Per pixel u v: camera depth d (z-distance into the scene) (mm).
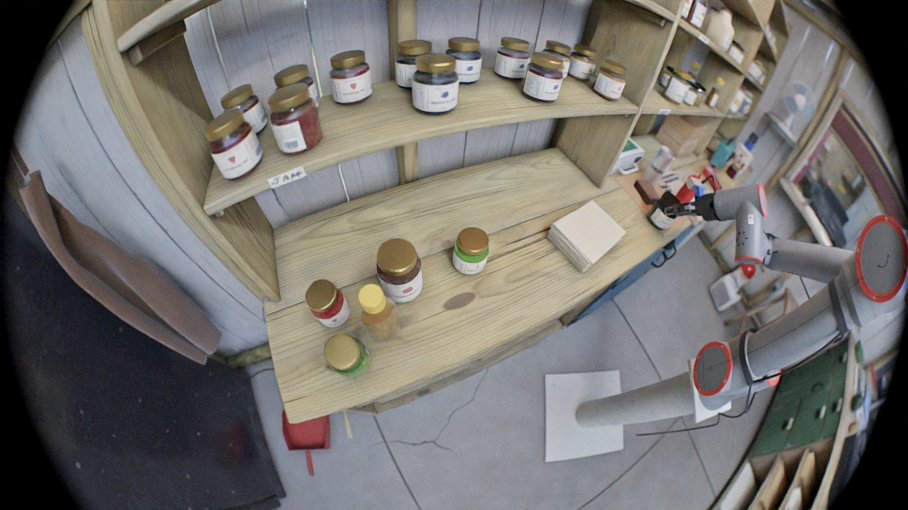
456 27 516
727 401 408
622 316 1482
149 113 159
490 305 566
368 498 905
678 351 1348
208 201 294
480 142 862
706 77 797
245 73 385
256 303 959
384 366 485
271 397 1111
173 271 614
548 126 925
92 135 197
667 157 713
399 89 462
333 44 439
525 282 600
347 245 624
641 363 1317
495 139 878
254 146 306
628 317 1479
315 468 951
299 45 404
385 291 524
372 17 426
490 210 707
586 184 798
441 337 524
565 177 806
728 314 1492
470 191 740
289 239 623
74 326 197
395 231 654
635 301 1540
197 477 419
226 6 251
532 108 449
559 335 1411
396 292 503
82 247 230
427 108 391
